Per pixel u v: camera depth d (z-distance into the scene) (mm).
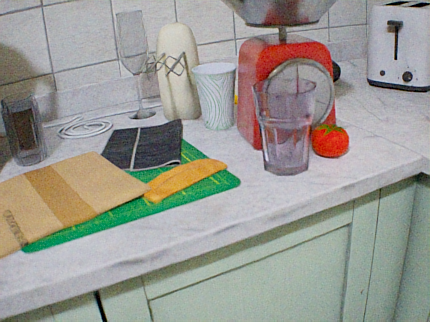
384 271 767
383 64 954
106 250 486
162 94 845
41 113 928
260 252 600
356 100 909
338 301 744
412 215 745
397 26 896
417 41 888
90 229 522
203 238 508
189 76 821
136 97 1018
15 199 594
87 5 905
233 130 794
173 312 581
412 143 690
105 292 510
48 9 869
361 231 686
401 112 828
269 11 596
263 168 646
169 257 497
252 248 591
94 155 719
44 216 542
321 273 691
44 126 894
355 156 660
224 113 784
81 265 463
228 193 586
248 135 716
